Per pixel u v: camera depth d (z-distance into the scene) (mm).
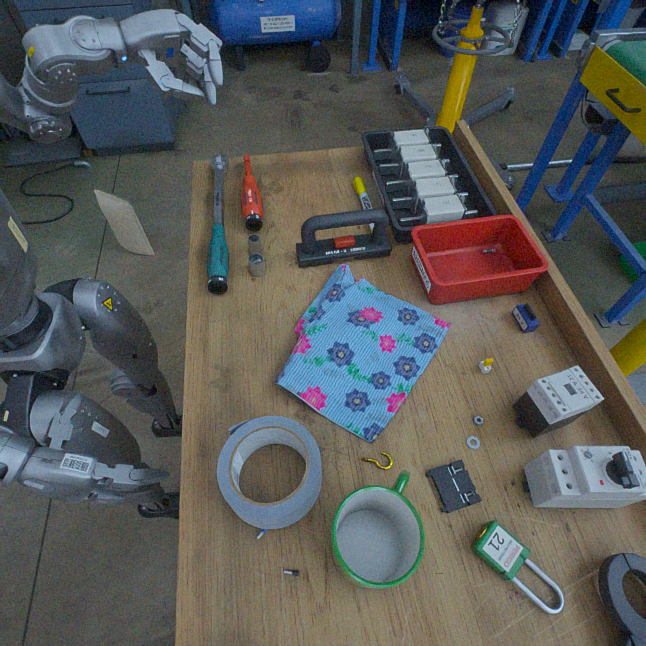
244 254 679
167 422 1250
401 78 2423
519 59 2806
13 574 1106
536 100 2503
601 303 1633
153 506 1114
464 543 443
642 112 1046
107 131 2020
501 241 679
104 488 572
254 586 420
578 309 569
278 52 2843
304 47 2888
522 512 460
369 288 630
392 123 2349
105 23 525
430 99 2500
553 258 1768
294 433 461
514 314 606
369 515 452
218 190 736
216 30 2489
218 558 434
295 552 437
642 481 401
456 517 457
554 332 596
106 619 1053
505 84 2610
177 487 1236
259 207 699
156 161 2139
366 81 2620
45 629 1040
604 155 1497
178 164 2125
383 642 395
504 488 474
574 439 507
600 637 397
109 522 1181
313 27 2511
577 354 567
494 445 503
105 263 1739
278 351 576
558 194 1994
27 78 558
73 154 2143
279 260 672
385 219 621
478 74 2682
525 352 577
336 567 430
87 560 1127
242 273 656
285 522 430
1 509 1198
